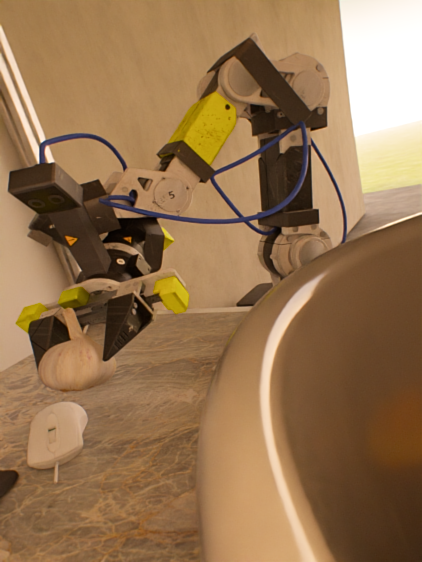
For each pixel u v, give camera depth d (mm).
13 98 830
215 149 500
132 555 368
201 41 2079
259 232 542
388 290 202
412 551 176
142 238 510
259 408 94
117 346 382
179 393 589
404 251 209
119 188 463
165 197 481
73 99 1372
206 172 498
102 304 441
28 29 1263
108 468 476
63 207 405
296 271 177
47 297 900
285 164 536
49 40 1320
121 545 380
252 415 91
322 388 149
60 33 1358
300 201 553
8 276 833
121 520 404
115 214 465
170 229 1745
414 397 204
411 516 184
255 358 115
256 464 77
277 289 161
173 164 490
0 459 543
